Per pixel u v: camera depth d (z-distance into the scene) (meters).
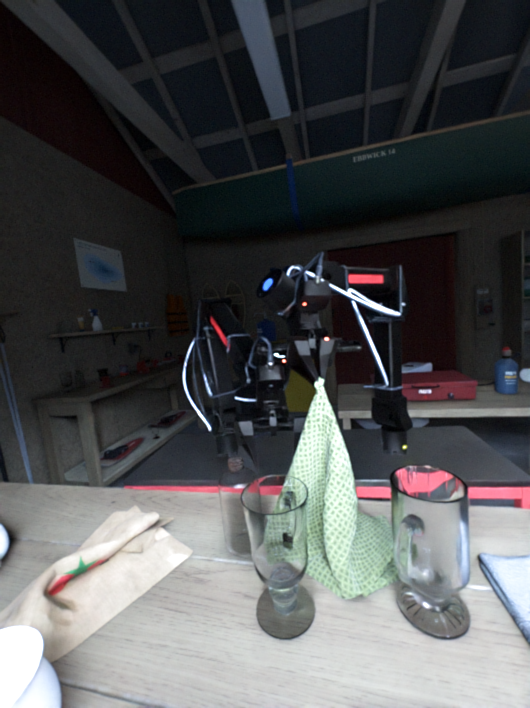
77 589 0.400
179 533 0.496
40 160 2.231
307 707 0.260
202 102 2.891
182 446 0.919
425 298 3.814
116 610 0.365
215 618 0.346
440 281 3.750
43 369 2.148
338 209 2.406
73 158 2.522
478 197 2.404
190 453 0.863
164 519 0.526
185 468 0.774
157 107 2.939
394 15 2.302
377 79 2.690
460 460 0.685
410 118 2.187
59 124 2.411
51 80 2.367
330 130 3.115
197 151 3.355
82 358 2.479
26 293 2.066
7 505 0.632
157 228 3.667
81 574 0.427
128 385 2.341
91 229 2.661
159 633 0.335
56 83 2.409
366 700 0.261
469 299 3.538
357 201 2.319
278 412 0.521
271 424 0.501
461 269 3.516
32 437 2.041
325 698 0.265
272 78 1.630
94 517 0.562
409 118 2.186
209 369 0.811
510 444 2.523
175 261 4.031
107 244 2.838
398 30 2.381
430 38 1.587
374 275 0.648
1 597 0.403
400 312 0.670
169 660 0.307
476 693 0.259
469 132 1.971
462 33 2.391
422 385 1.531
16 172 2.054
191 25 2.376
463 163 2.053
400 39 2.432
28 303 2.075
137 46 2.428
